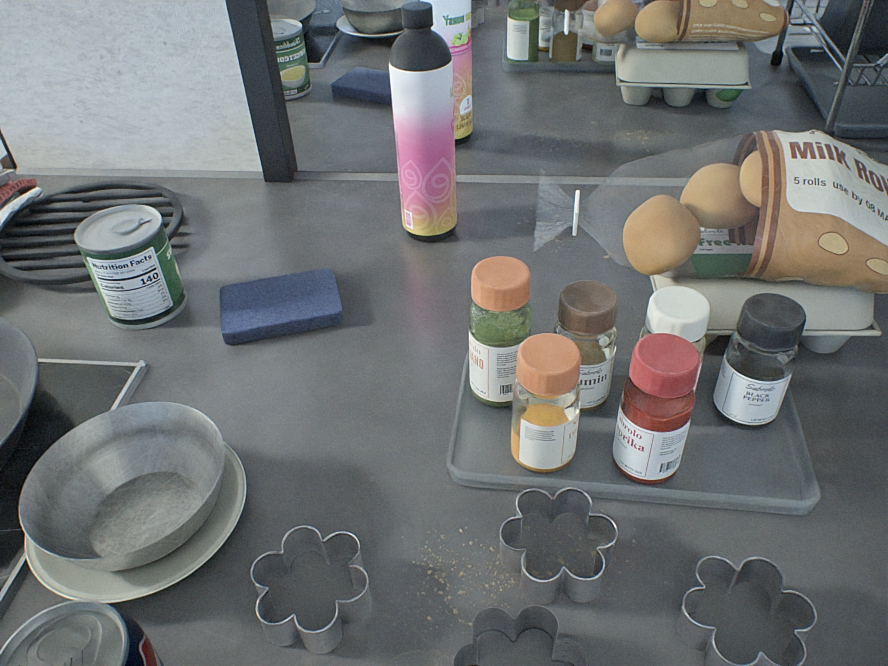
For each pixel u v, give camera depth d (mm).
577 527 473
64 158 855
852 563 446
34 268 691
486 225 741
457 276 679
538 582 419
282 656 417
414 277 680
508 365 515
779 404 511
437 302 651
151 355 613
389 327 628
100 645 301
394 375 584
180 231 755
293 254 716
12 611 444
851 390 553
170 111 803
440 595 441
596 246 706
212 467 490
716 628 419
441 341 612
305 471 515
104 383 583
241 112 795
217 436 479
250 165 836
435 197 688
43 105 814
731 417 519
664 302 488
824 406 542
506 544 435
